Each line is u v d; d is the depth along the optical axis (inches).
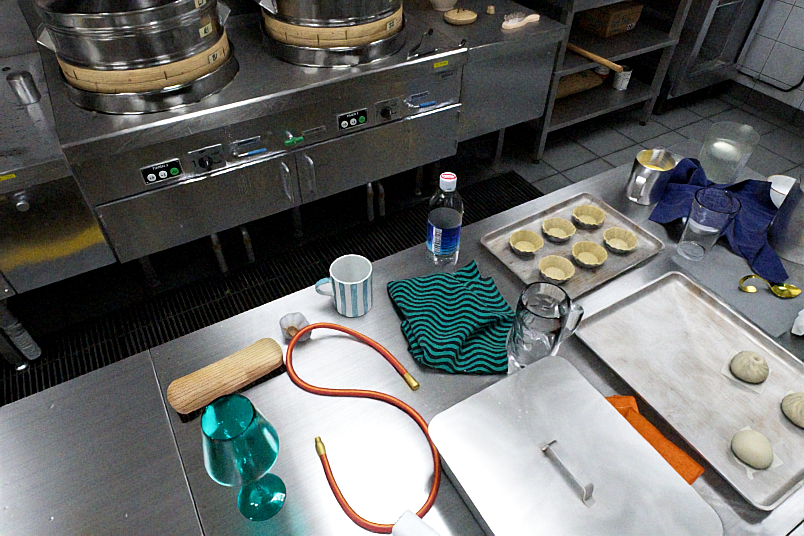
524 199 104.47
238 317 41.11
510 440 29.47
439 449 29.07
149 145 64.50
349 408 35.42
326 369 37.66
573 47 104.80
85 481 31.77
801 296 42.88
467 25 85.81
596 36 111.60
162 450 33.22
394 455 33.05
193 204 71.74
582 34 112.36
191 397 34.48
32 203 59.47
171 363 37.98
